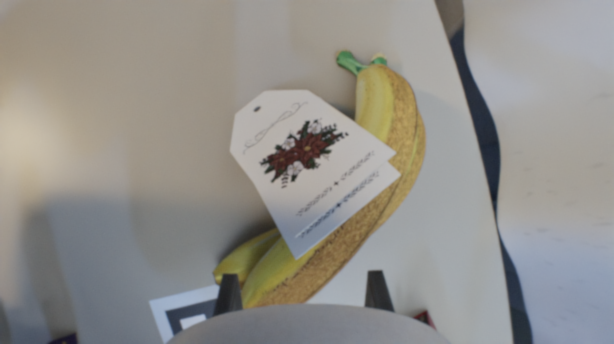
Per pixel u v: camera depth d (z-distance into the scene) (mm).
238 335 63
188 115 267
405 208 270
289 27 277
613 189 154
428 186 272
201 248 259
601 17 142
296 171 208
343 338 61
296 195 197
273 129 239
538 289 244
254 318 68
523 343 465
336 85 275
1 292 245
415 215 269
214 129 267
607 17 139
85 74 265
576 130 187
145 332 251
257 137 241
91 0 271
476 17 263
